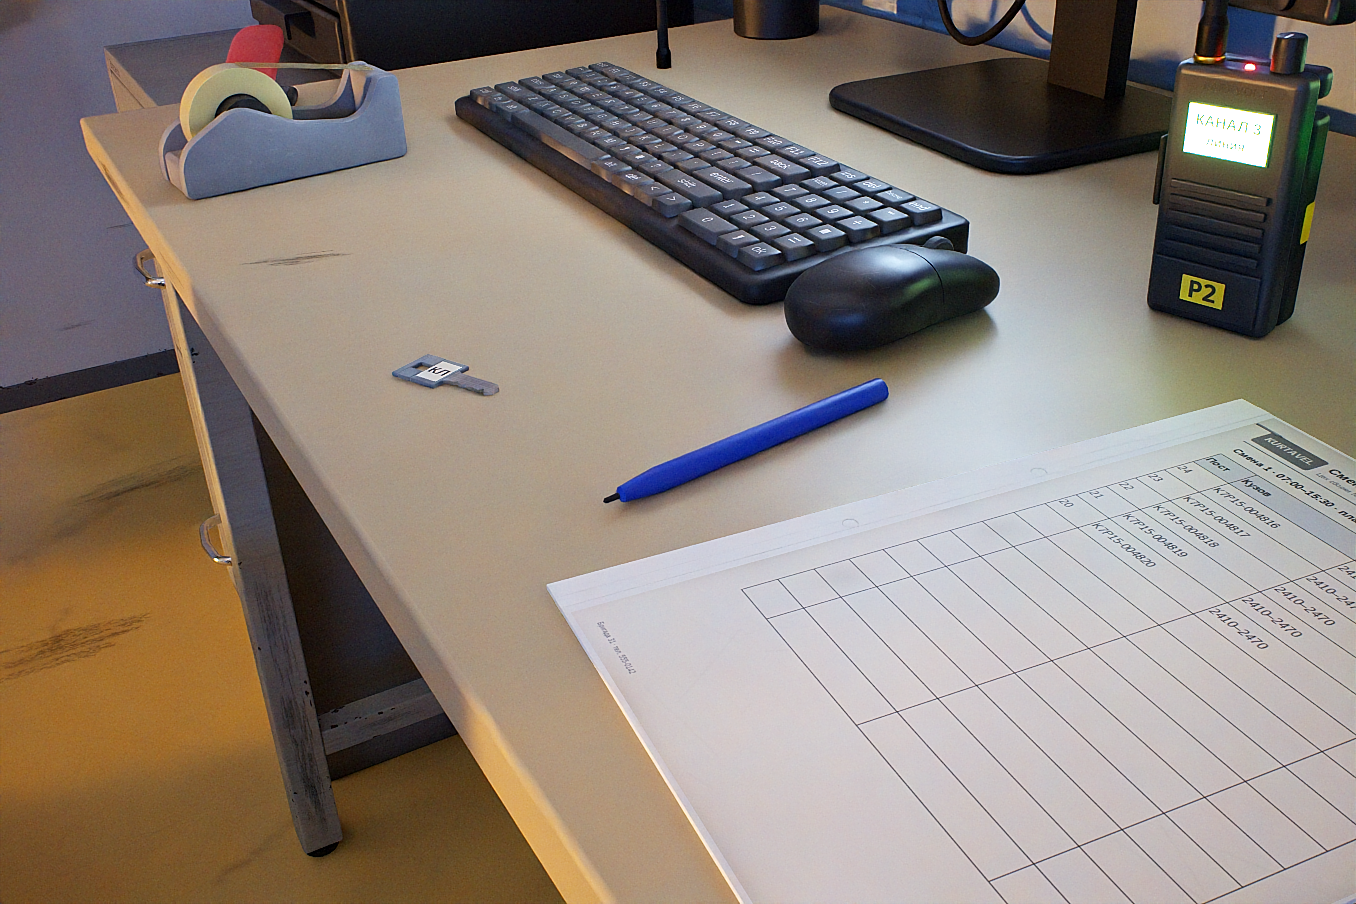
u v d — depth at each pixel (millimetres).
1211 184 576
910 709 378
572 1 1276
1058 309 630
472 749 407
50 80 1798
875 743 366
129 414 2266
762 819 343
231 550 1181
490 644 416
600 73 995
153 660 1656
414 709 1340
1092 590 426
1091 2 905
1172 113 578
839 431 531
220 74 826
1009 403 547
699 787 354
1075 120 870
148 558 1863
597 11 1293
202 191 828
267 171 847
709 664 400
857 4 1323
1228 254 581
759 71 1075
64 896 1321
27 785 1465
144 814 1418
